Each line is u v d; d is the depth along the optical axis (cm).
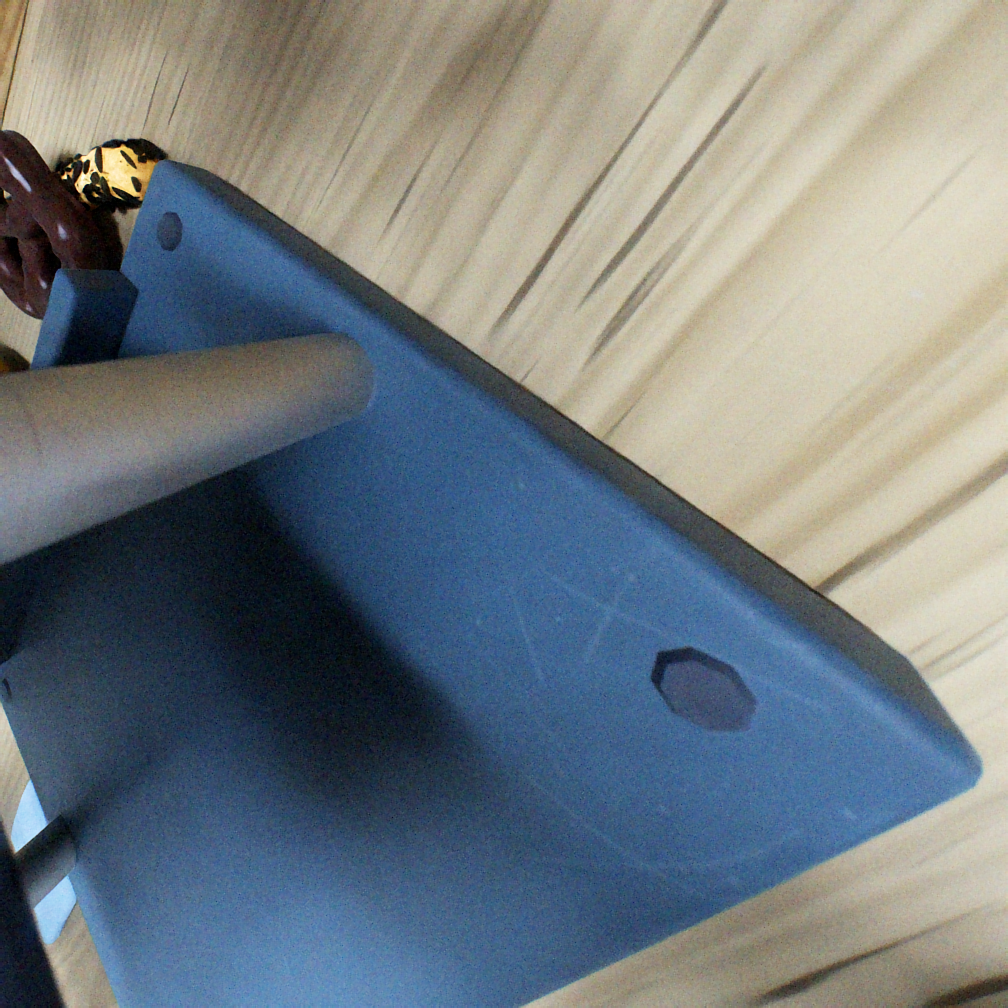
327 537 12.0
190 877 16.1
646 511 8.1
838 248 8.2
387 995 11.3
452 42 12.3
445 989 10.4
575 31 10.5
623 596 8.1
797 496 8.6
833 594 8.3
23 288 23.0
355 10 14.0
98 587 19.2
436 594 10.3
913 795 6.1
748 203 8.9
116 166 18.3
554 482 8.8
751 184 8.8
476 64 11.9
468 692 9.9
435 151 12.6
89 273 16.2
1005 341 7.1
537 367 11.3
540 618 9.0
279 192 16.0
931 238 7.5
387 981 11.3
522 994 9.4
